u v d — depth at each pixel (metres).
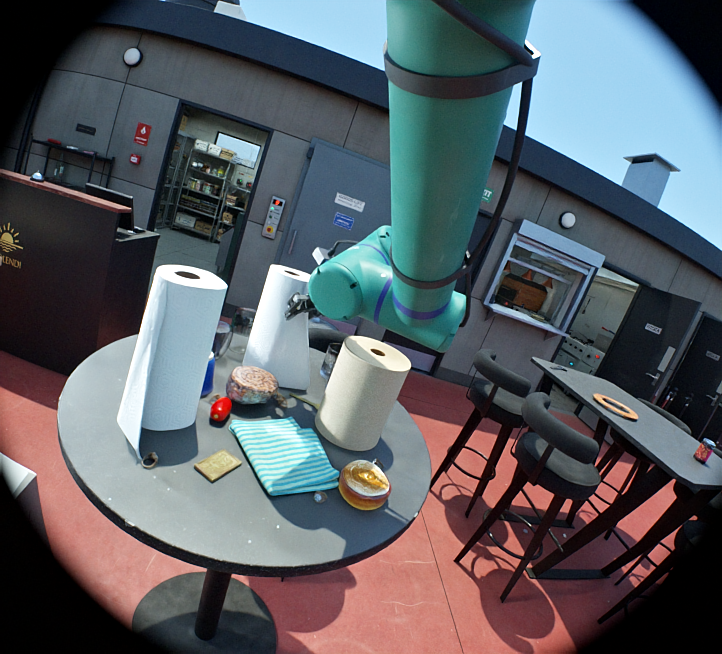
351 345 0.748
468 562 1.758
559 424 1.399
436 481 2.368
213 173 6.988
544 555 1.959
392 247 0.401
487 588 1.620
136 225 3.474
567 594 1.688
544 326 3.995
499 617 1.464
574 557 2.002
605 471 2.307
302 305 0.801
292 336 0.869
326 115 3.386
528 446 1.584
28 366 1.896
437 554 1.754
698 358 4.423
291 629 1.164
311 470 0.628
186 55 3.086
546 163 3.535
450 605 1.472
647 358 3.931
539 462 1.462
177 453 0.559
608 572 1.861
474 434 3.226
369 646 1.188
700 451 1.402
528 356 4.354
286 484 0.568
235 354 0.963
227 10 3.878
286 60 3.043
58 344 1.928
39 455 1.396
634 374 4.039
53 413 1.671
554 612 1.550
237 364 0.915
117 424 0.563
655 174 5.267
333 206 3.579
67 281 1.838
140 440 0.552
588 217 3.939
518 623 1.449
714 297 4.452
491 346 4.262
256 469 0.578
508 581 1.697
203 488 0.514
